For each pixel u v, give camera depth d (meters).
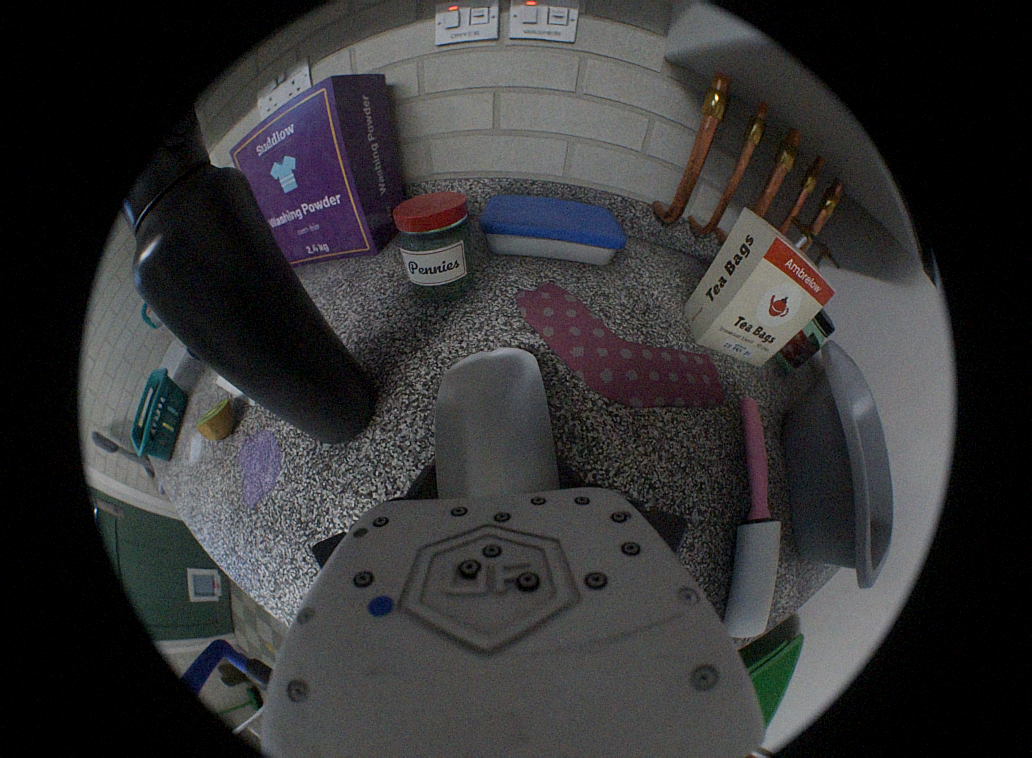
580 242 0.257
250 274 0.055
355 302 0.249
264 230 0.055
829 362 0.111
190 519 0.096
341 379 0.138
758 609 0.081
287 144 0.104
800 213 0.167
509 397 0.192
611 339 0.227
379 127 0.168
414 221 0.160
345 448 0.172
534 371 0.183
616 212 0.321
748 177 0.179
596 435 0.189
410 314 0.239
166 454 0.107
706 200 0.255
